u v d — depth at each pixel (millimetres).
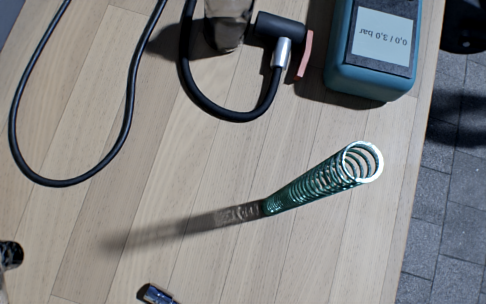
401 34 345
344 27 346
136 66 359
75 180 332
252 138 361
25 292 314
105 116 352
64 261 323
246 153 357
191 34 377
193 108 361
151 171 345
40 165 337
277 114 368
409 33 346
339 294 338
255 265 337
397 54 340
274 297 332
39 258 321
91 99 354
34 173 331
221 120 362
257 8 390
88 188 337
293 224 347
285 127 366
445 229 1231
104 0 376
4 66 353
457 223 1239
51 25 360
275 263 339
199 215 341
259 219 345
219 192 347
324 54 386
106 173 341
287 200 254
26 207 329
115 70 362
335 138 368
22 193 331
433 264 1203
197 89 358
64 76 356
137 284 324
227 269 334
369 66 336
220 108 356
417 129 378
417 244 1212
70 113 350
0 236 321
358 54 337
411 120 380
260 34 367
